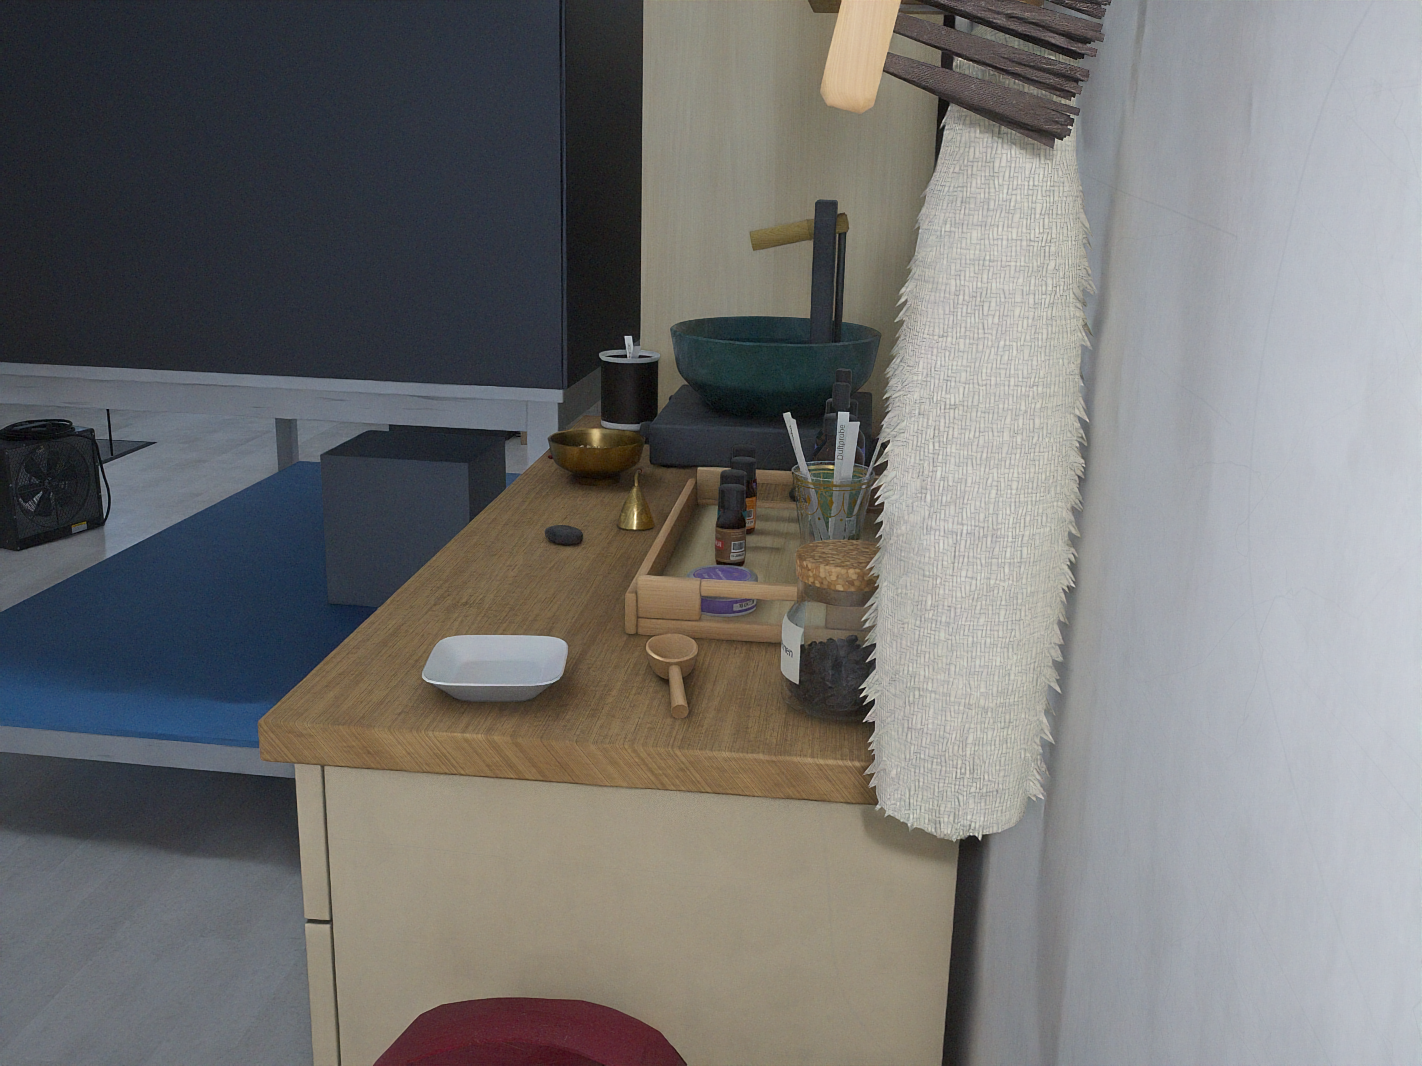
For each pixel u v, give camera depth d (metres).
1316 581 0.263
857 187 1.713
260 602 2.788
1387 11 0.242
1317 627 0.261
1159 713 0.389
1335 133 0.266
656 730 0.851
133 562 3.024
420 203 1.878
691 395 1.679
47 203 1.956
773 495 1.420
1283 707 0.279
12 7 1.889
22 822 2.376
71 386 2.043
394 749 0.846
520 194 1.854
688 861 0.861
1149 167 0.444
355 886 0.893
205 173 1.911
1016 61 0.395
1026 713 0.539
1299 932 0.262
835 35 0.394
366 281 1.918
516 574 1.146
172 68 1.878
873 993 0.871
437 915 0.891
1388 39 0.241
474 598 1.084
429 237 1.888
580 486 1.438
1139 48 0.472
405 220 1.887
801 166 1.714
